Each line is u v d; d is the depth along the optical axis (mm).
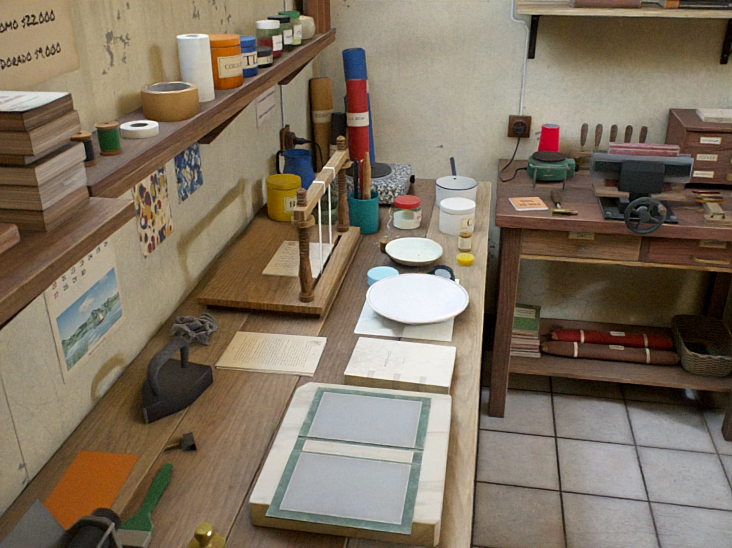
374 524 1011
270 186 2110
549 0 2627
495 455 2574
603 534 2245
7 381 1088
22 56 1063
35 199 790
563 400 2866
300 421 1222
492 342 3179
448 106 2855
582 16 2631
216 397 1361
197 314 1645
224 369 1445
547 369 2731
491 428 2709
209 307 1664
